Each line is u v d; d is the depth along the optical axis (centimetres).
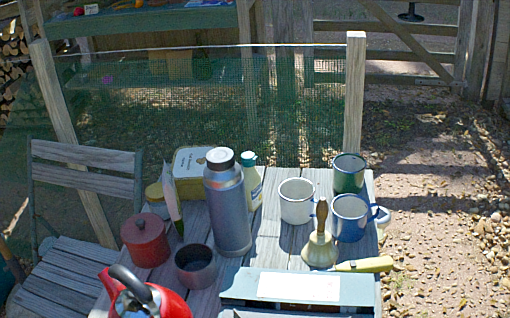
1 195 227.1
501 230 180.0
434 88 303.1
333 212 88.7
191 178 103.1
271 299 70.2
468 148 236.0
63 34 229.8
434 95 293.3
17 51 273.0
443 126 256.8
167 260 90.6
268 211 102.0
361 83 102.9
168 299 70.3
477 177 213.3
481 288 153.9
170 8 214.5
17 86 273.1
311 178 111.4
